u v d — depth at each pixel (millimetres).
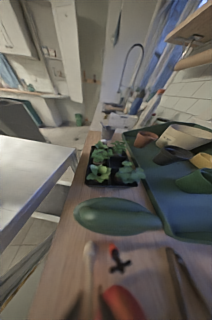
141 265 116
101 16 1123
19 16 1064
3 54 1412
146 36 1006
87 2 1045
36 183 158
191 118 427
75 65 1383
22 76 1685
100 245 127
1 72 1601
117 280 105
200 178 167
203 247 138
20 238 642
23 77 1698
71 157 253
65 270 106
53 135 1957
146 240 137
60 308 88
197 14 282
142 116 439
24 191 145
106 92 1546
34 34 1206
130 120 481
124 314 70
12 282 167
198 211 178
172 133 308
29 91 1588
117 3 846
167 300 98
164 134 348
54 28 1203
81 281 102
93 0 1033
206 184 159
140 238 138
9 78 1673
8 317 280
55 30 1217
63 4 966
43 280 99
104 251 122
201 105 390
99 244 127
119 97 1617
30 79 1725
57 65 1535
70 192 185
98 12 1099
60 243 124
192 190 191
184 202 191
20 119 982
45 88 1860
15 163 190
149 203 184
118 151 233
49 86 1826
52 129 2204
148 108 379
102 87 1479
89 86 1817
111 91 1530
